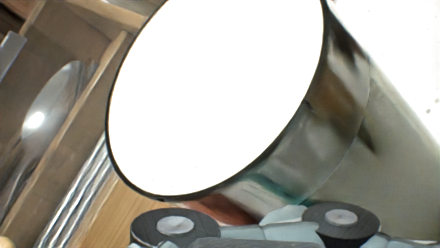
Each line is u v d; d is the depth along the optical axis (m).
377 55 0.447
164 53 0.302
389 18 0.453
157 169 0.279
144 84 0.301
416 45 0.435
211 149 0.268
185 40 0.298
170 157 0.277
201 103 0.279
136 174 0.285
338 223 0.152
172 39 0.303
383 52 0.446
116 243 0.432
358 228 0.152
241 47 0.279
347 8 0.475
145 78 0.303
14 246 0.416
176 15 0.308
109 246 0.430
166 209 0.153
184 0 0.309
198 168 0.268
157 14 0.317
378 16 0.459
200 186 0.267
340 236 0.149
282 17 0.274
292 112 0.257
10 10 0.619
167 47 0.303
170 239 0.144
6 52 0.531
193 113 0.279
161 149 0.281
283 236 0.149
